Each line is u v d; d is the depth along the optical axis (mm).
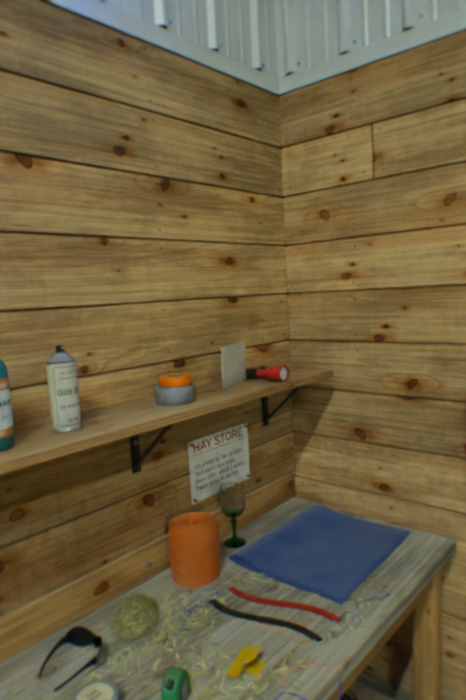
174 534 1514
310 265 2010
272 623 1327
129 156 1502
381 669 2005
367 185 1821
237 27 1826
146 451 1488
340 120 1860
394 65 1712
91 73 1400
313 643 1250
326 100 1886
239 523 1880
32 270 1294
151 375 1587
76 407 1230
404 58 1688
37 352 1310
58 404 1209
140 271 1544
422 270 1729
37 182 1296
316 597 1436
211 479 1793
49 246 1325
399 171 1741
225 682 1139
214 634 1303
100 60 1420
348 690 1950
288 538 1758
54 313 1342
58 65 1328
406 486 1853
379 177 1790
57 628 1347
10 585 1275
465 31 1561
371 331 1874
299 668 1169
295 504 2066
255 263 1941
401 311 1793
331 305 1970
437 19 1601
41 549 1333
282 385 1673
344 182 1877
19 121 1257
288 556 1656
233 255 1849
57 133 1332
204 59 1702
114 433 1193
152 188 1568
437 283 1702
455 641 1798
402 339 1802
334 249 1934
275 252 2031
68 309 1371
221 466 1828
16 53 1246
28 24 1266
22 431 1243
